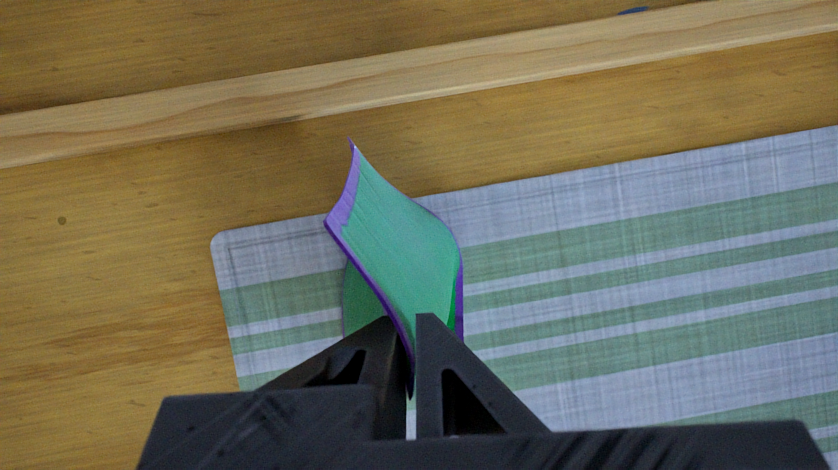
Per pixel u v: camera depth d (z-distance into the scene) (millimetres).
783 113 340
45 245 325
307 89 303
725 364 350
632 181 335
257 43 320
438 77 306
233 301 330
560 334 342
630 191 336
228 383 338
